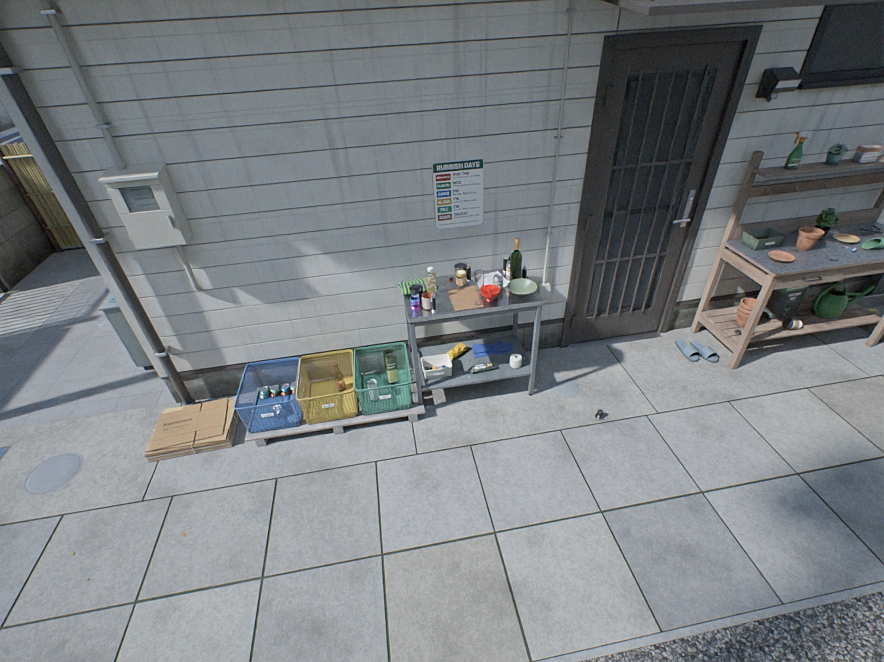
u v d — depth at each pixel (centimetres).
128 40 204.6
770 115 279.3
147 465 286.7
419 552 234.2
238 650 202.0
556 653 195.9
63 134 221.3
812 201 323.0
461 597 215.8
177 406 328.4
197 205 251.6
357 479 271.6
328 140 243.7
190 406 314.3
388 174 259.9
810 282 295.8
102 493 271.4
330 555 235.0
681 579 218.0
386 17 216.3
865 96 282.8
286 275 285.8
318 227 271.1
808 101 278.2
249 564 232.9
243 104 227.1
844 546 227.3
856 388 313.8
